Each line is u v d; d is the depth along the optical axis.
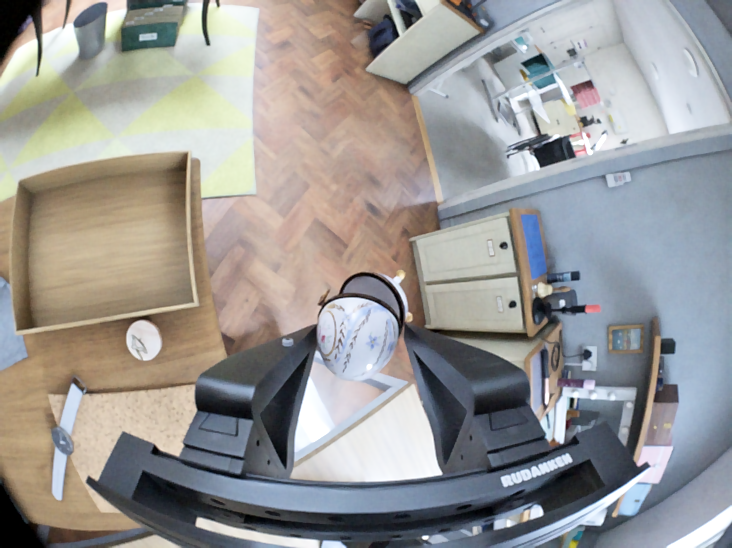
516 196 1.408
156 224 0.220
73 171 0.129
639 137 2.794
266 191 1.145
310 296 1.242
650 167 0.815
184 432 0.209
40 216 0.111
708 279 0.646
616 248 1.033
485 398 0.068
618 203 0.988
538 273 1.198
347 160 1.445
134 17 0.458
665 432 0.661
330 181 1.366
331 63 1.423
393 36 1.494
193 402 0.225
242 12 1.008
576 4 0.781
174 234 0.234
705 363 0.642
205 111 0.944
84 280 0.158
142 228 0.209
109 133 0.635
